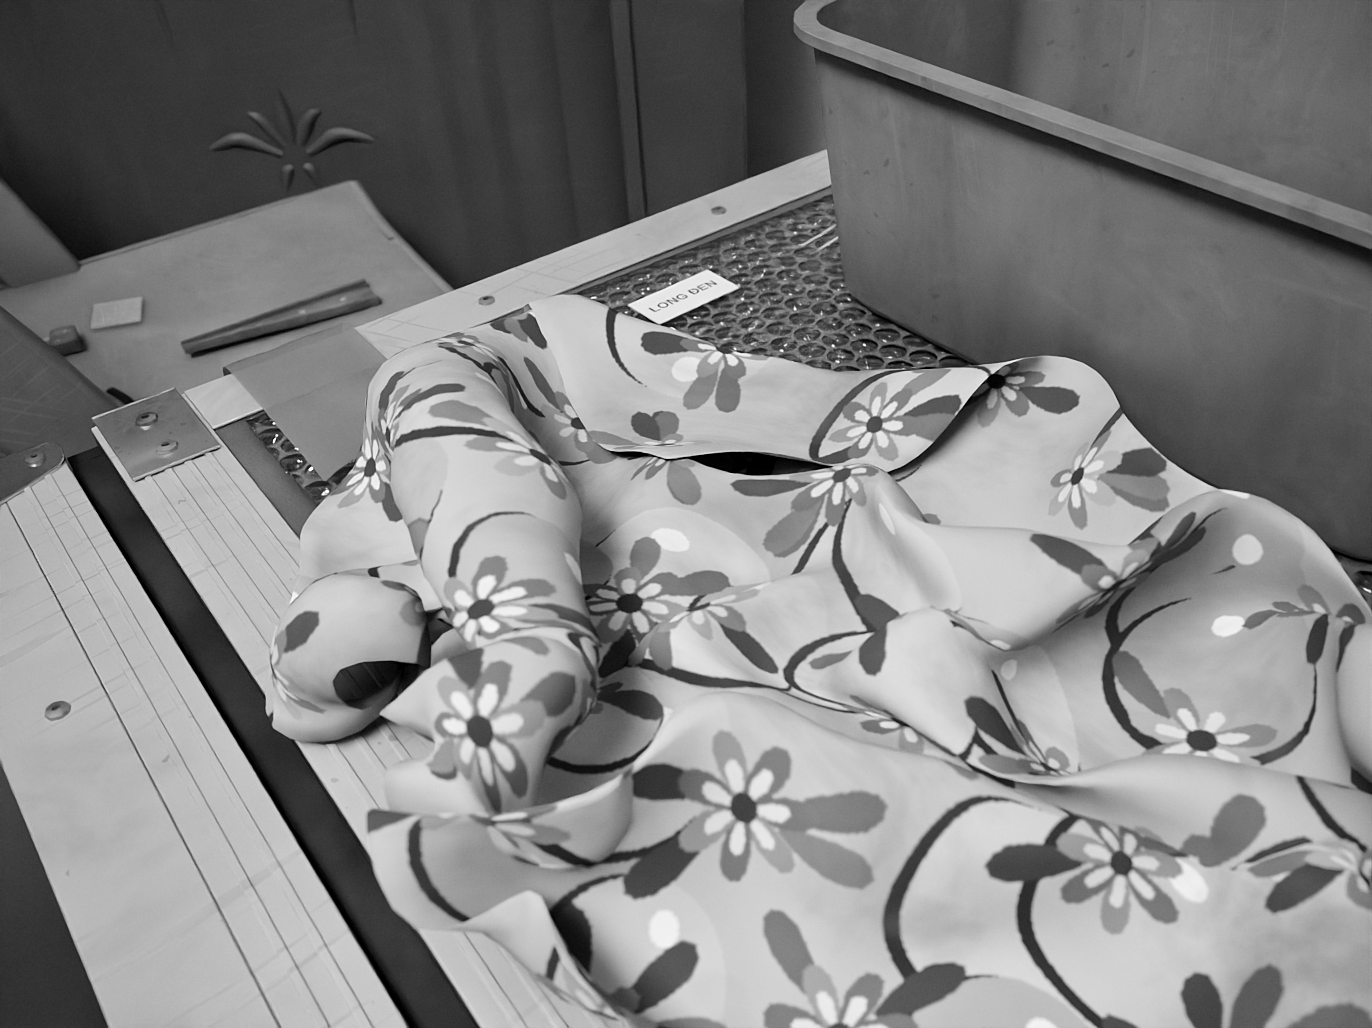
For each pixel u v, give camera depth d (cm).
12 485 42.2
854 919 26.4
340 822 32.1
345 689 34.8
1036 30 50.2
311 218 85.9
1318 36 43.0
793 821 26.5
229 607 37.5
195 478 42.3
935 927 26.2
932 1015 26.2
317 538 37.8
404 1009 28.1
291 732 33.0
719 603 32.3
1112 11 48.4
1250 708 31.6
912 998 26.4
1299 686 30.8
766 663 32.4
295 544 39.5
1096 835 26.1
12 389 53.4
